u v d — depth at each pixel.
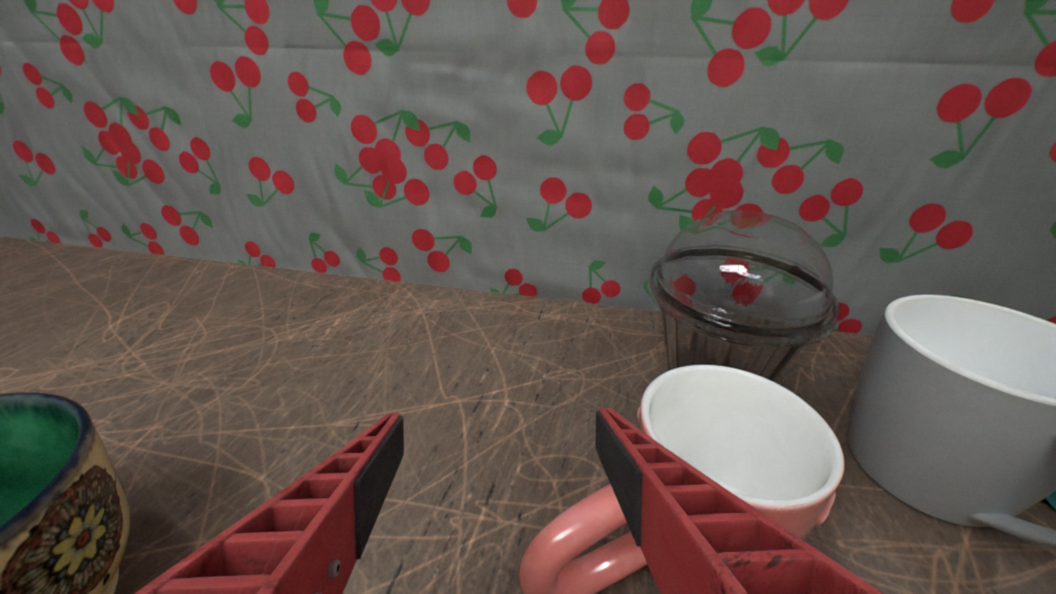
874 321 0.342
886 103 0.277
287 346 0.322
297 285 0.402
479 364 0.307
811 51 0.273
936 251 0.311
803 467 0.177
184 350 0.315
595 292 0.377
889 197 0.301
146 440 0.244
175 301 0.374
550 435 0.253
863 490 0.225
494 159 0.342
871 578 0.187
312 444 0.244
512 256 0.377
